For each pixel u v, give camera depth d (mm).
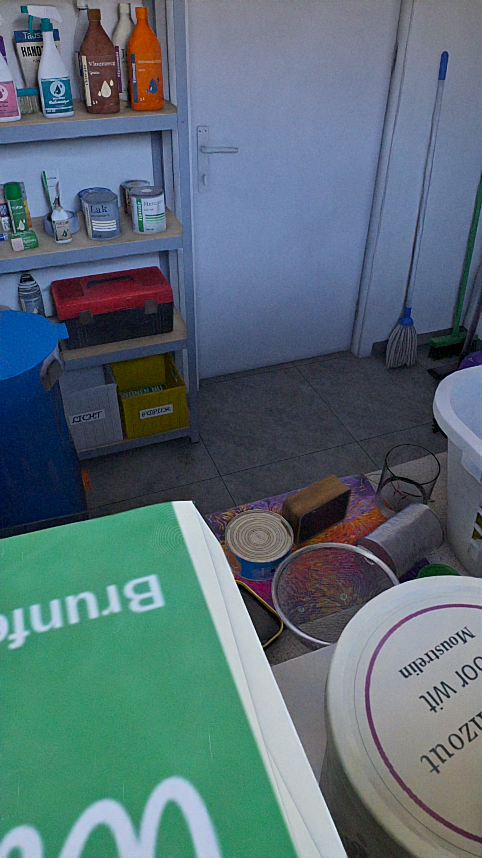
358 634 206
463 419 826
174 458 2344
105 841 76
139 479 2248
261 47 1974
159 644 99
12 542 115
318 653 334
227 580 110
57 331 1549
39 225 1909
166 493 2193
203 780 82
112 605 105
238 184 2250
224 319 2607
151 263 2253
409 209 2529
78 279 2049
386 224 2516
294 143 2229
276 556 799
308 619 769
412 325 2795
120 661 96
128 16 1632
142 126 1611
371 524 900
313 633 743
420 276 2784
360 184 2439
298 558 774
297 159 2273
